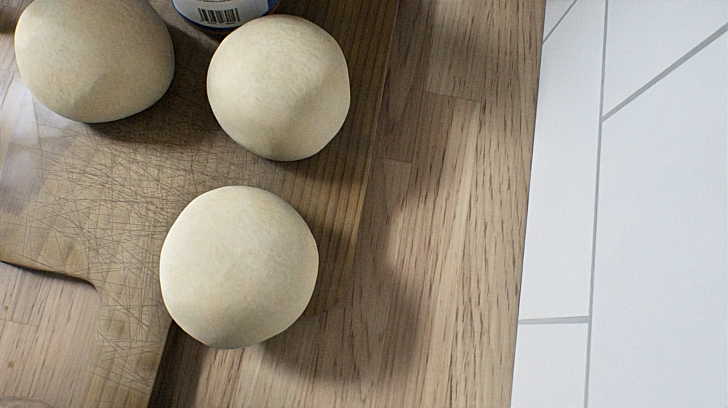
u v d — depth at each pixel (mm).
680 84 202
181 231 264
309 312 302
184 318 263
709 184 176
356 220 317
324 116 296
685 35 205
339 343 316
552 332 273
